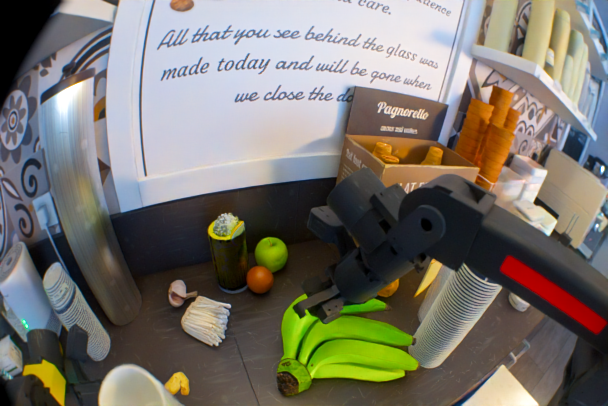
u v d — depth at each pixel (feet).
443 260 0.751
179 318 1.504
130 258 1.493
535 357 5.343
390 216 0.839
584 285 0.509
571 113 2.137
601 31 2.343
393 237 0.802
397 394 1.472
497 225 0.635
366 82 1.719
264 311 1.754
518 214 2.770
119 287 1.170
